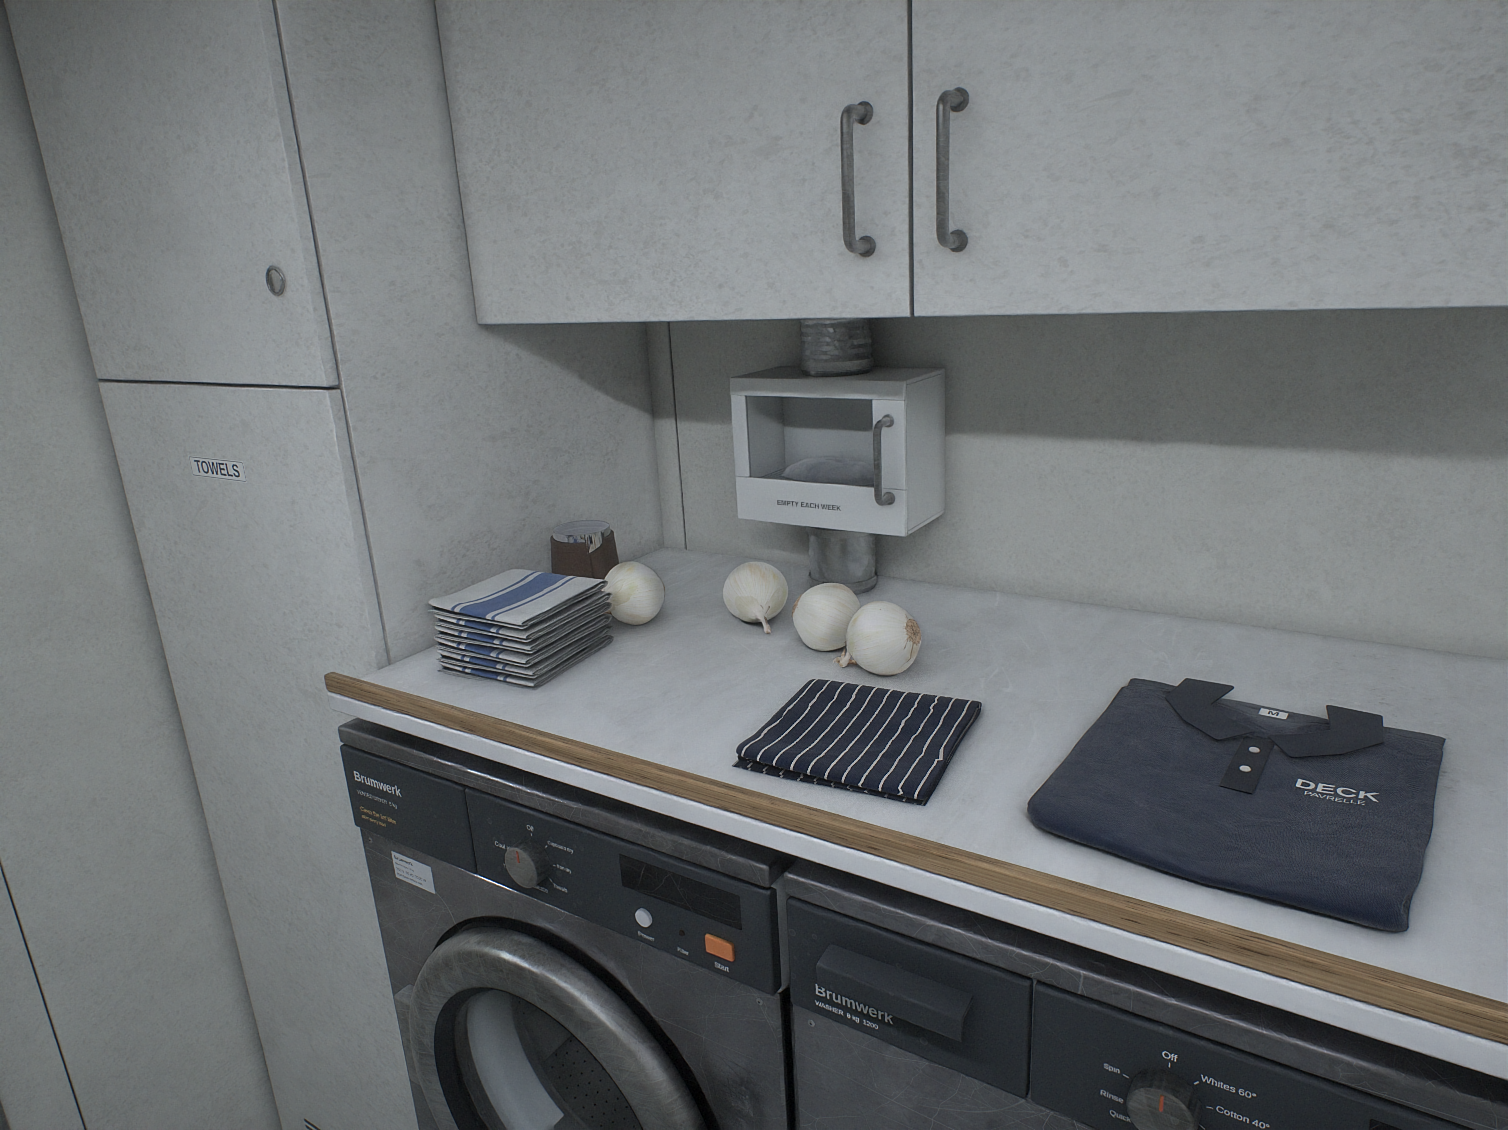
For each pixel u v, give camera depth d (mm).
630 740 1011
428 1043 1182
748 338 1488
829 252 999
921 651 1190
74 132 1270
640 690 1127
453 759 1070
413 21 1168
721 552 1630
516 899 1071
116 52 1173
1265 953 640
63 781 1460
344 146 1113
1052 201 871
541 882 1028
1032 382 1275
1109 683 1076
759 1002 905
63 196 1328
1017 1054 757
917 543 1430
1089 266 870
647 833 920
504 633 1135
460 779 1058
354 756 1158
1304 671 1078
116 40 1166
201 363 1259
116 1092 1578
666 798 906
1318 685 1043
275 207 1093
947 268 939
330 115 1095
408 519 1245
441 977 1114
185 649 1500
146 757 1556
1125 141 827
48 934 1467
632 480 1602
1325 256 774
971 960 760
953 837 813
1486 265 722
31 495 1383
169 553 1444
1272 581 1186
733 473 1572
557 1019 1021
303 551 1252
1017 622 1263
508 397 1360
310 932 1536
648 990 990
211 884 1670
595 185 1133
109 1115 1573
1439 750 878
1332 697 1015
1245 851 753
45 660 1421
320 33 1074
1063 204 867
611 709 1083
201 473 1333
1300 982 634
